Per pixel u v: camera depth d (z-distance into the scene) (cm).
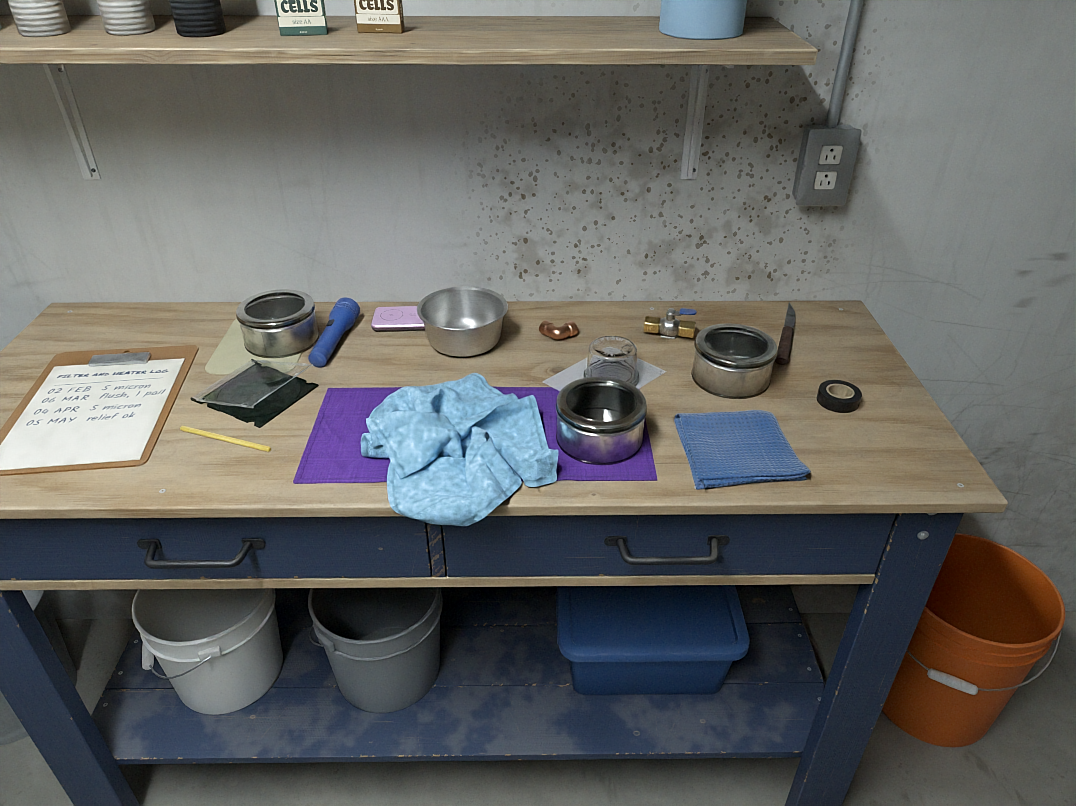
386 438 106.4
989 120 129.8
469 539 109.6
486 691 157.5
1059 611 154.6
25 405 118.8
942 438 113.6
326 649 146.8
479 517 98.2
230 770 164.8
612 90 126.2
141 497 102.6
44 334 136.5
